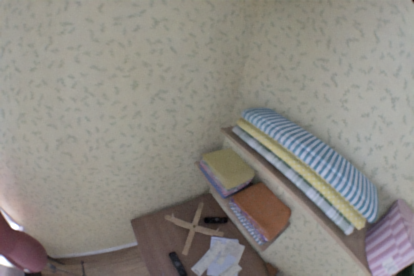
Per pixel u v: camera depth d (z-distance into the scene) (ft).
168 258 2.360
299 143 1.186
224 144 3.295
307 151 1.114
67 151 1.509
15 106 0.717
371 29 0.496
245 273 2.210
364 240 0.578
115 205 2.596
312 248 1.523
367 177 0.918
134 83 1.632
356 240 0.616
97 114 1.559
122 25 1.141
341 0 0.623
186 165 3.062
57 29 0.707
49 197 1.553
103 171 2.039
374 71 0.682
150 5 1.144
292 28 1.404
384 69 0.555
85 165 1.791
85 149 1.679
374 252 0.356
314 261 1.430
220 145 3.293
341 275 0.872
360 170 1.010
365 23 0.526
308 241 1.614
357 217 0.628
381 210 0.663
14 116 0.746
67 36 0.838
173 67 1.783
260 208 1.923
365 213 0.557
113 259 3.381
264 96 2.155
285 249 2.021
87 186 1.983
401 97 0.438
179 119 2.321
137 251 3.956
